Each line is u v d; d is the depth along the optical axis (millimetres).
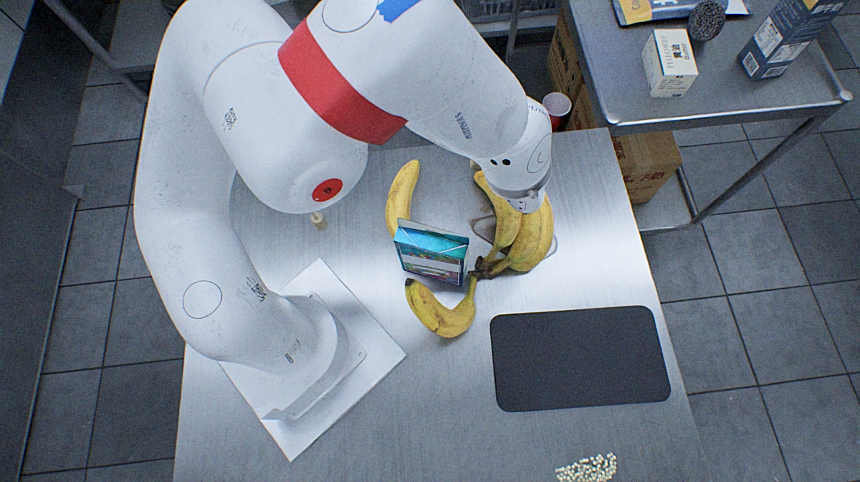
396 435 596
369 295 668
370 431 599
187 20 276
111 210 1691
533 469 580
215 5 274
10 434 1325
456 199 725
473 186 734
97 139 1811
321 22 228
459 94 275
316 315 569
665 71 839
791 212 1659
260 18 277
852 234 1624
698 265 1586
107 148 1794
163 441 1390
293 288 661
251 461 586
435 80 250
